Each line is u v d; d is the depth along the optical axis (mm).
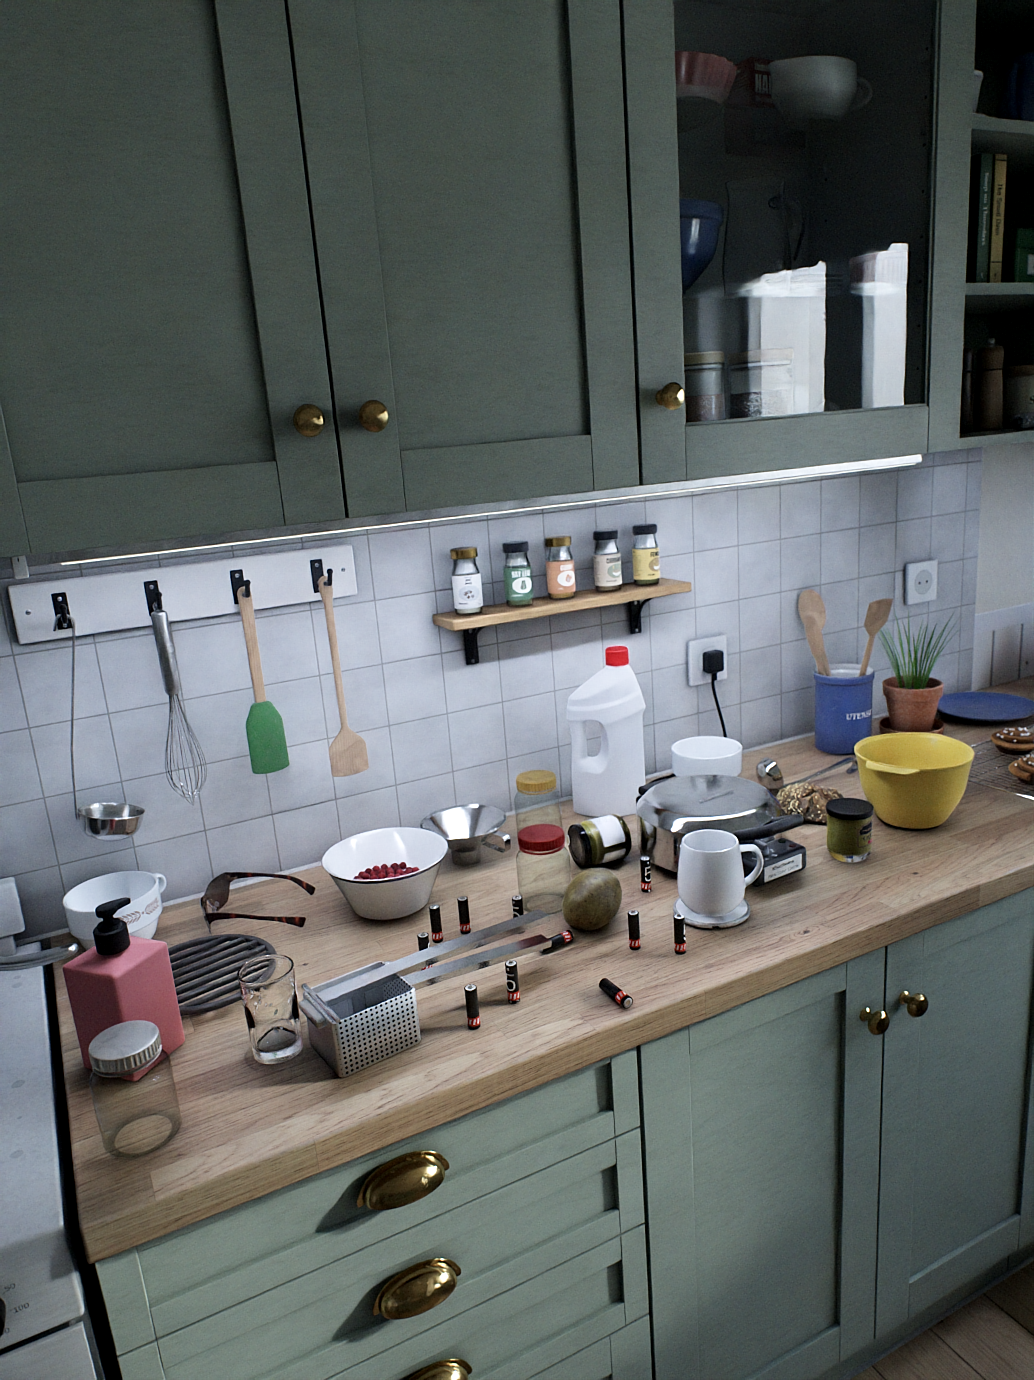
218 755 1428
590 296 1188
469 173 1098
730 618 1809
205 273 996
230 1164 902
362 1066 1022
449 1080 996
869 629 1751
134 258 965
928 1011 1397
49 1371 860
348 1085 1001
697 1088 1215
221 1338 970
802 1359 1416
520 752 1661
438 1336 1096
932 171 1395
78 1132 961
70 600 1281
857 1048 1329
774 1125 1295
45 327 942
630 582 1693
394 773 1562
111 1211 856
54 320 944
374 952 1258
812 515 1849
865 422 1428
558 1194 1145
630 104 1161
